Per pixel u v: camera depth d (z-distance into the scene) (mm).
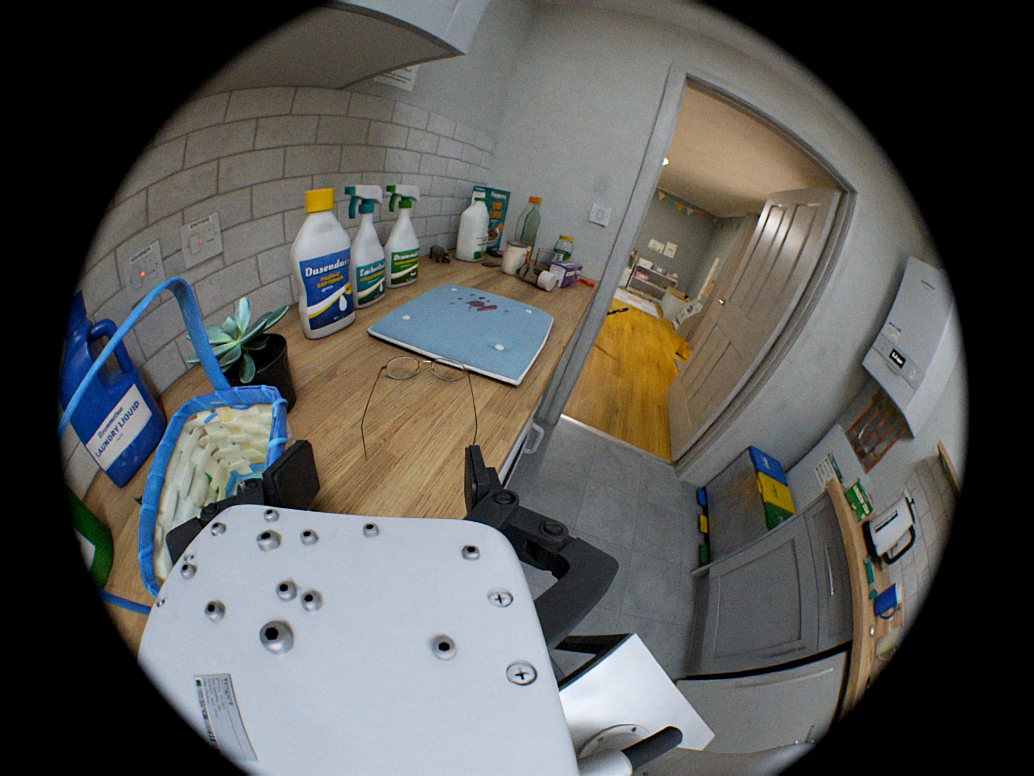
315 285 342
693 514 1367
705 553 1133
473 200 837
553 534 87
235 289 316
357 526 61
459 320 457
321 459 257
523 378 438
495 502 94
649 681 233
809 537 497
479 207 764
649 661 259
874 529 251
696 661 674
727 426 1213
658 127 539
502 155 838
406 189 456
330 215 293
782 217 814
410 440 306
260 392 156
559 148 753
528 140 762
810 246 599
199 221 158
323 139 281
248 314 205
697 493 1494
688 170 2090
